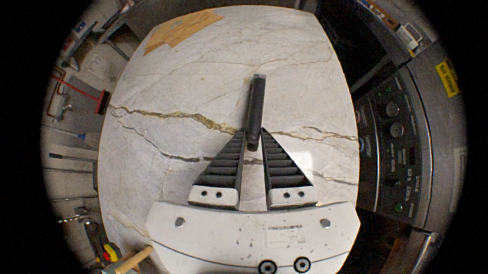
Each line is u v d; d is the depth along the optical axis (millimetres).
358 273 344
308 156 240
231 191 73
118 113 266
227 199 67
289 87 269
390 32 164
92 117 484
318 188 228
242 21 328
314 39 310
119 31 446
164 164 237
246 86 269
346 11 615
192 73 280
